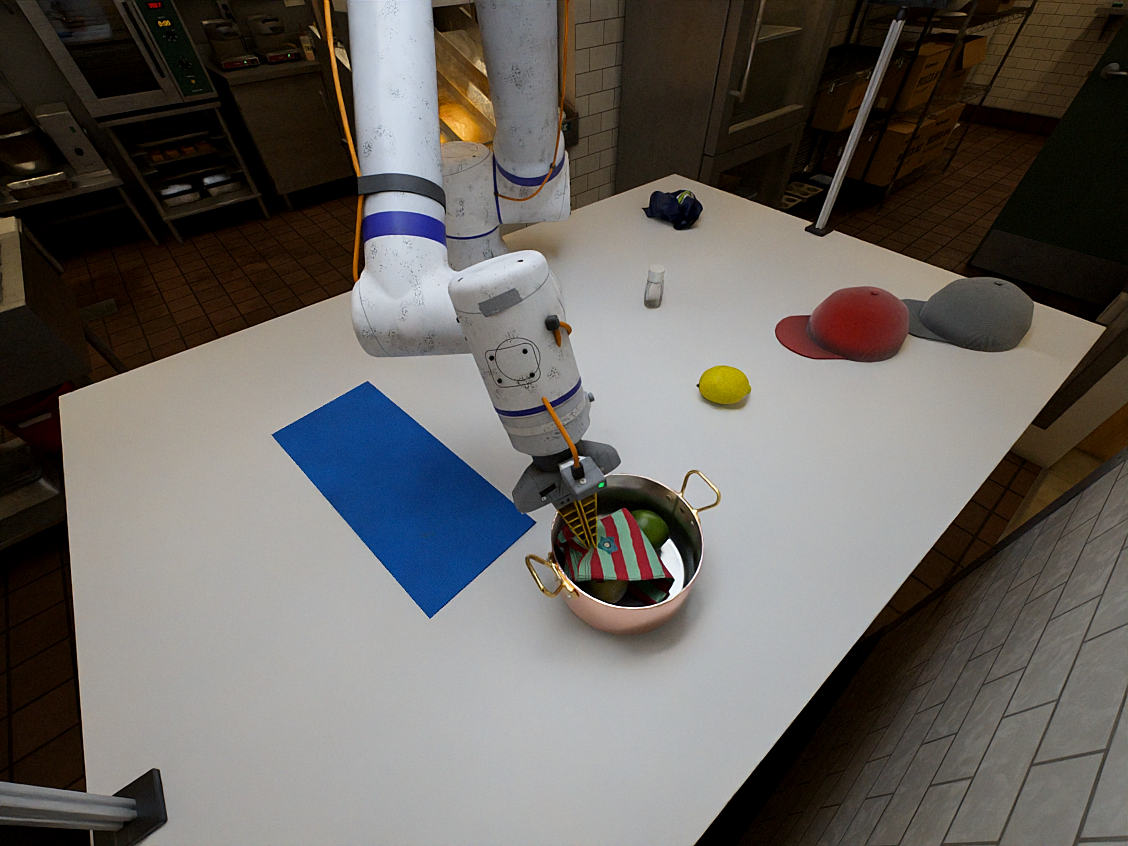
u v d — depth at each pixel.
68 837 0.682
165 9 2.731
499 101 0.862
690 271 1.264
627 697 0.574
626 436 0.865
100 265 3.238
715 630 0.625
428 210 0.547
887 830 0.527
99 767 0.538
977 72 4.727
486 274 0.407
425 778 0.524
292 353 1.061
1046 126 4.549
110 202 3.566
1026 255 2.720
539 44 0.754
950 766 0.511
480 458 0.838
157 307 2.851
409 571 0.690
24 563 1.696
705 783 0.515
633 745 0.540
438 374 0.998
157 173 3.413
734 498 0.767
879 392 0.928
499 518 0.748
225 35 3.041
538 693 0.579
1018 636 0.597
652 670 0.594
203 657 0.618
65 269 3.211
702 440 0.854
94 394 0.981
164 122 3.518
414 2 0.532
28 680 1.427
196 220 3.712
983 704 0.548
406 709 0.571
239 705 0.578
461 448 0.855
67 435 0.902
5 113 2.741
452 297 0.431
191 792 0.521
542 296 0.428
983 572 0.925
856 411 0.894
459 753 0.539
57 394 1.683
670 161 2.088
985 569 0.928
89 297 2.948
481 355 0.449
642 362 1.009
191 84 2.966
